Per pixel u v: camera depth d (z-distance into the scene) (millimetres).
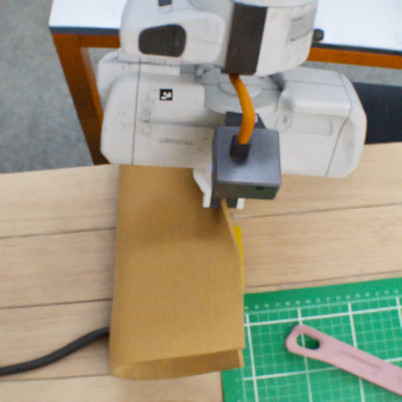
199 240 514
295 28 372
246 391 547
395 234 603
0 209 597
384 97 1314
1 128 1607
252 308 572
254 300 574
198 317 474
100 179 611
